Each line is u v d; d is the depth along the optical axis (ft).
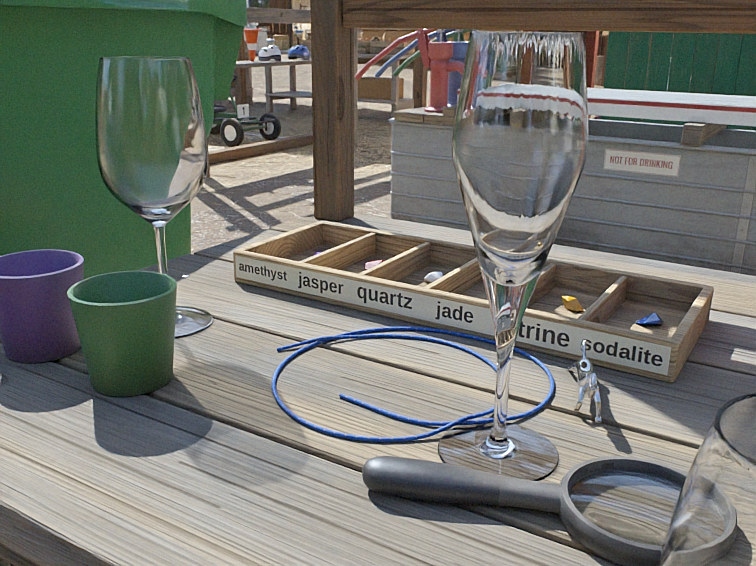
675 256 10.208
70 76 3.255
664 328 2.067
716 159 9.630
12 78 2.935
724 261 9.912
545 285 2.301
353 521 1.277
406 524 1.271
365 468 1.345
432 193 11.930
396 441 1.519
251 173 17.364
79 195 3.431
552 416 1.631
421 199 12.065
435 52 11.478
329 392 1.726
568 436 1.552
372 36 67.501
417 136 11.797
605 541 1.175
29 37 2.990
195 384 1.757
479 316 2.013
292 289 2.336
